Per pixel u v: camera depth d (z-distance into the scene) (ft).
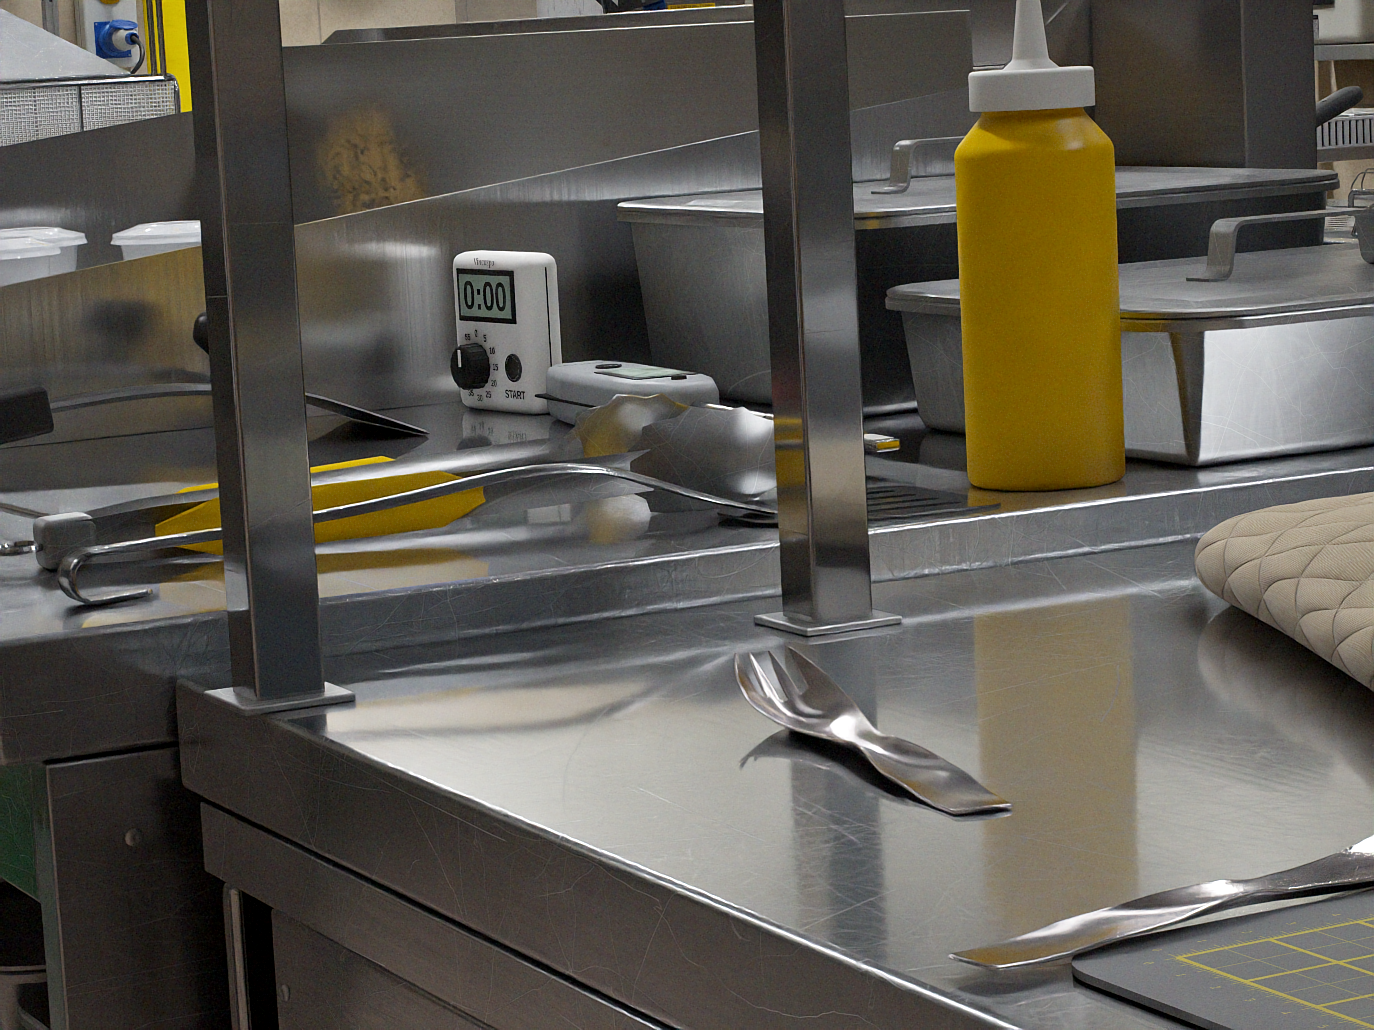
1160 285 5.322
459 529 4.737
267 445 3.848
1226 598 4.071
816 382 4.153
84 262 10.119
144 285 6.120
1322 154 17.355
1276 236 6.090
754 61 7.602
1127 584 4.409
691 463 4.773
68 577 4.216
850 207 4.151
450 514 4.674
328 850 3.711
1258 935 2.694
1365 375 5.045
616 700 3.823
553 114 8.518
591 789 3.381
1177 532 4.759
